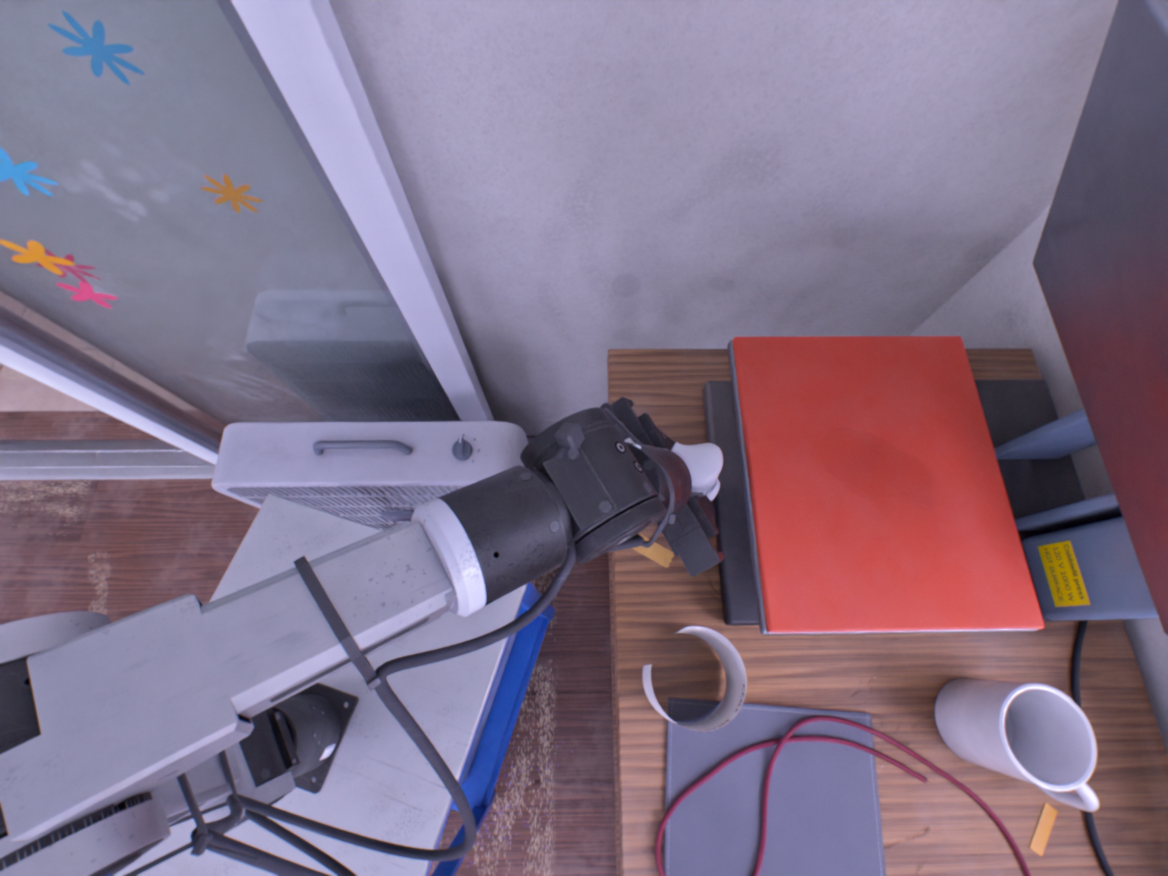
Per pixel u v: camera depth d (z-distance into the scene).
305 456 0.911
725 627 0.584
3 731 0.180
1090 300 0.378
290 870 0.250
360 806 0.529
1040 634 0.589
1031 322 0.740
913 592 0.486
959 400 0.553
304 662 0.210
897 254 0.795
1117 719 0.561
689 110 0.572
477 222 0.722
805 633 0.482
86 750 0.177
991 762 0.491
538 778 1.205
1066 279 0.411
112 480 1.417
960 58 0.524
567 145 0.611
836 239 0.763
